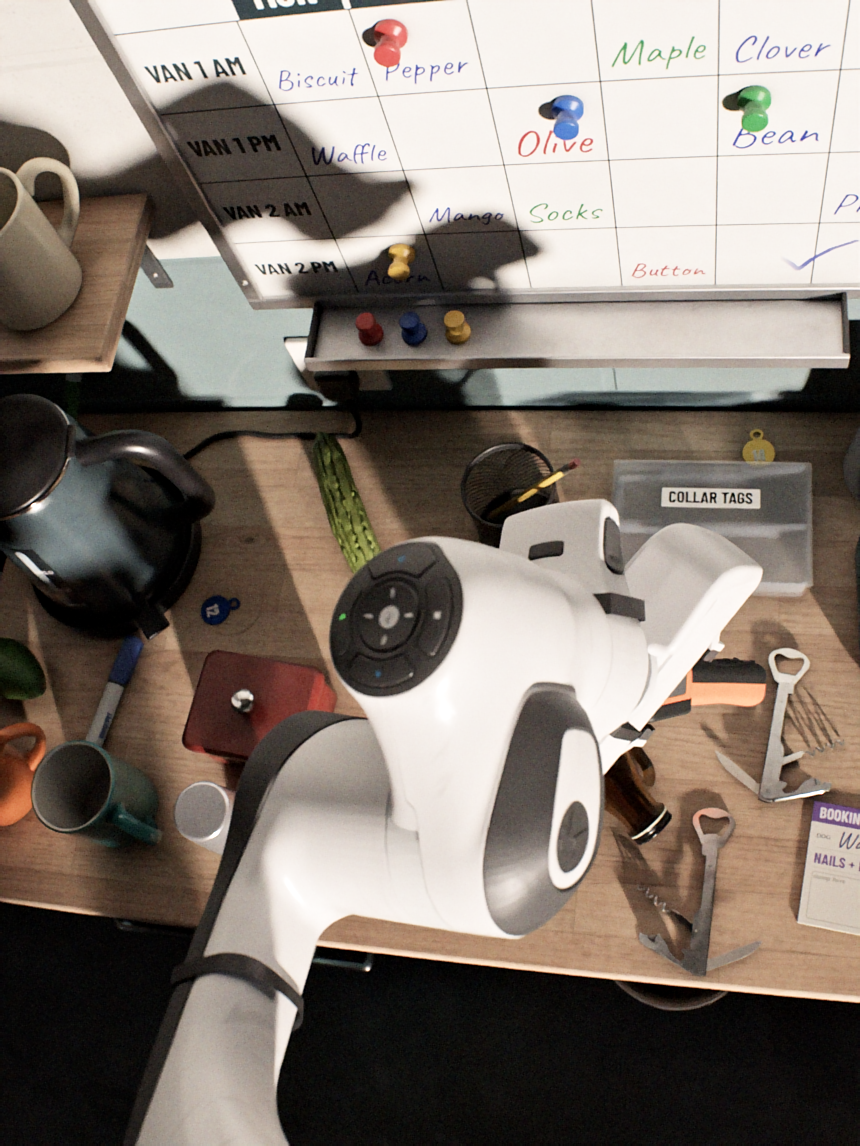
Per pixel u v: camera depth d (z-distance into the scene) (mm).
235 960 488
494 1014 1699
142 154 816
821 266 818
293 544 1086
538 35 654
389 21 654
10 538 939
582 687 540
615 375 1024
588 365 870
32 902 998
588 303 892
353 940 925
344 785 510
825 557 968
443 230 837
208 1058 459
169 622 1082
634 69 669
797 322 846
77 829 913
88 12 669
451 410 1109
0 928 1923
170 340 1059
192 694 1046
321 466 1073
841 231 780
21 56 738
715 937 866
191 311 1008
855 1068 1562
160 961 1841
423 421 1110
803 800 893
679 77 670
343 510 1045
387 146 759
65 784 982
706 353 852
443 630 457
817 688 926
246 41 684
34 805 930
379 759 510
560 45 659
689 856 895
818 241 793
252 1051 481
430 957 910
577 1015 1673
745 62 652
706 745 927
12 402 946
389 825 489
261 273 916
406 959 1760
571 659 519
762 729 922
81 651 1090
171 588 1070
